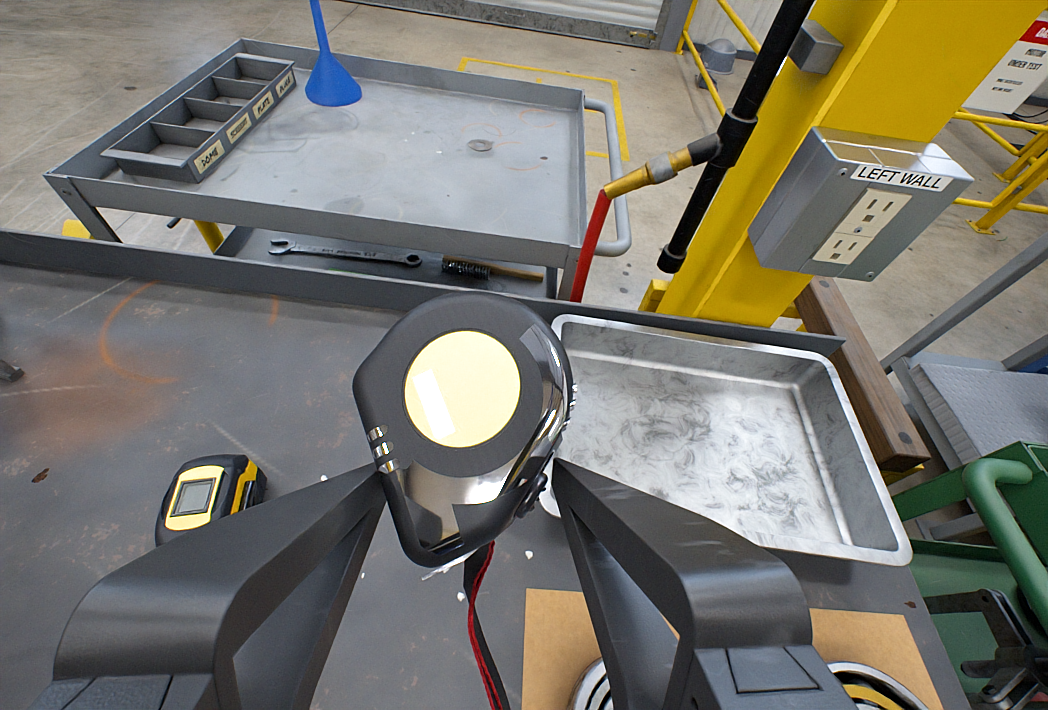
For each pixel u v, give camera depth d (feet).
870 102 1.069
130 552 1.119
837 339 1.673
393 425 0.388
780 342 1.708
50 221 5.741
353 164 2.724
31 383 1.370
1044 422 4.309
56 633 1.005
